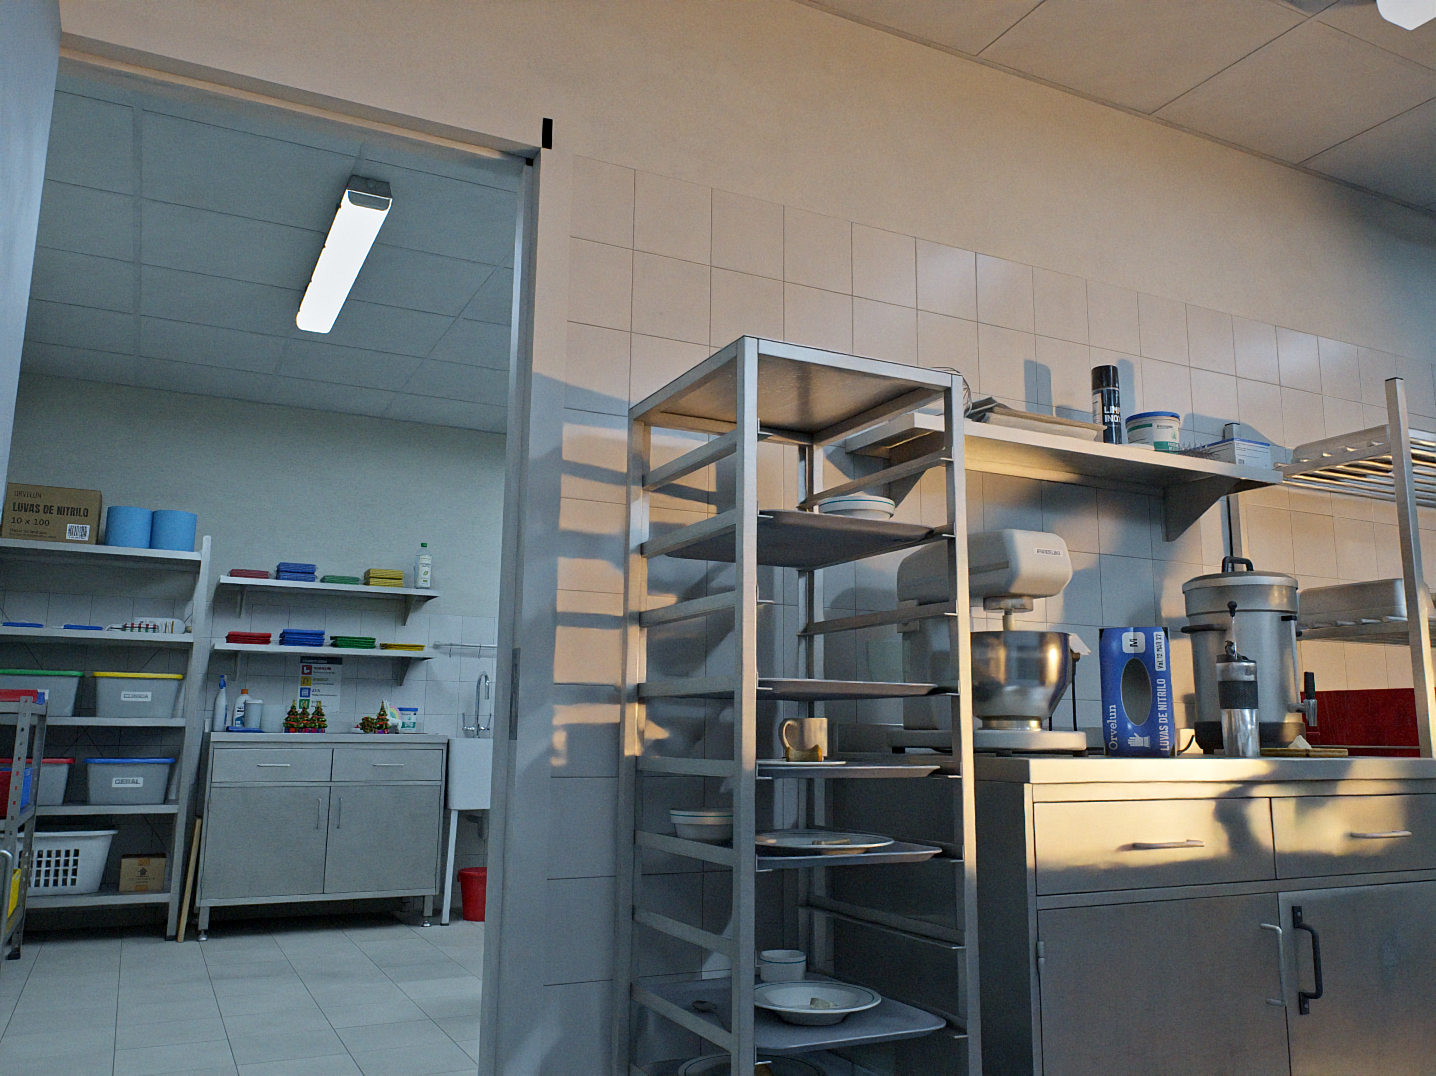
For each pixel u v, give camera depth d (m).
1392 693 2.756
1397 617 2.678
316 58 2.151
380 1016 3.738
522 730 2.123
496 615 6.425
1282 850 2.134
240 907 5.619
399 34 2.232
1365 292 3.513
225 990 4.087
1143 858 1.979
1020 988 1.852
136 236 4.005
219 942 5.006
